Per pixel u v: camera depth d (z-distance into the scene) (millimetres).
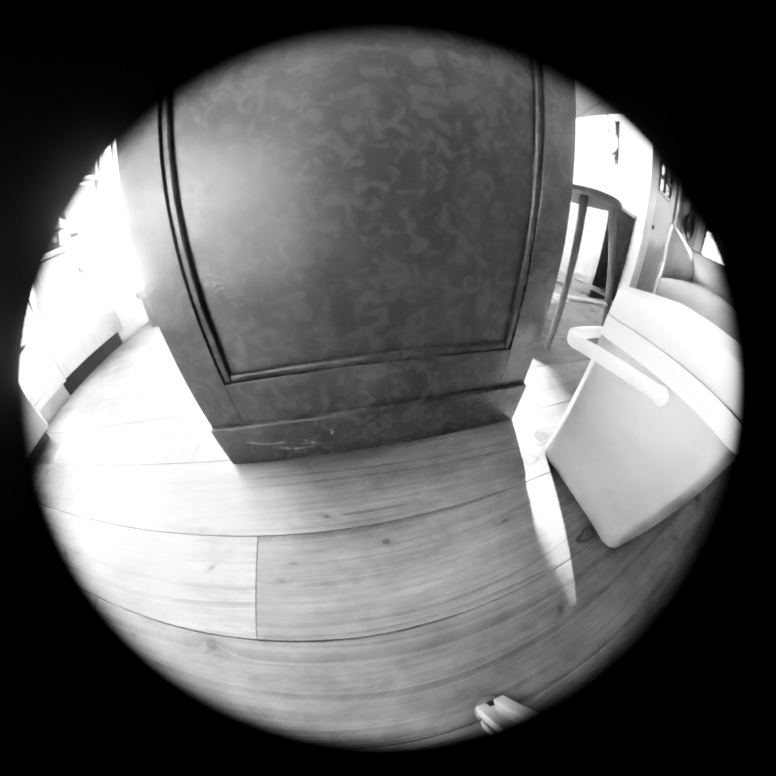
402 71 137
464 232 291
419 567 310
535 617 219
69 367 617
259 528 354
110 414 561
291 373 372
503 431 522
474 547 328
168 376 740
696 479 130
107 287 875
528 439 497
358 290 321
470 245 304
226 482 421
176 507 358
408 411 452
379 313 348
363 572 306
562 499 370
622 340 247
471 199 261
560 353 808
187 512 355
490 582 278
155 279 223
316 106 158
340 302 326
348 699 150
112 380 743
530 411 568
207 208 204
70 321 605
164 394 651
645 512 205
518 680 147
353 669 188
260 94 130
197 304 268
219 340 317
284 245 262
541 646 179
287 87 132
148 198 157
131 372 786
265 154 184
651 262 1488
